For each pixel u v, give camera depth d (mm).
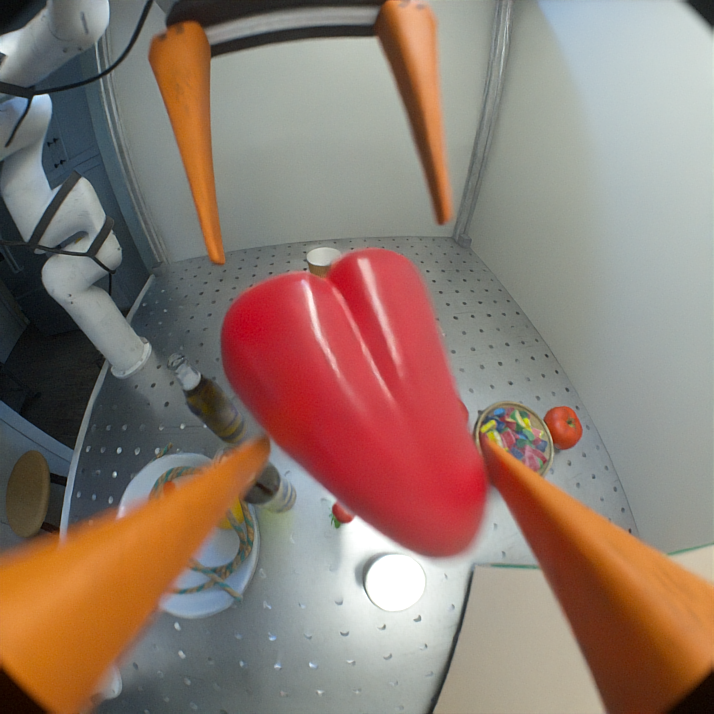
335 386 58
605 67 178
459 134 618
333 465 61
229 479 64
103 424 398
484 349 564
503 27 310
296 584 278
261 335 58
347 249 816
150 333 566
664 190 202
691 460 194
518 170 545
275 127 546
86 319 351
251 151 584
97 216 282
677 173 164
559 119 354
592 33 145
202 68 60
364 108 543
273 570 288
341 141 611
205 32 54
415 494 59
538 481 52
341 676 186
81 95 527
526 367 534
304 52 396
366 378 61
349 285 63
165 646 171
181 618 212
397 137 619
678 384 239
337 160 655
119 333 430
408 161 682
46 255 1045
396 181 730
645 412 307
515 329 611
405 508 59
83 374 1411
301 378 58
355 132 596
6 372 878
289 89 471
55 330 1542
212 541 290
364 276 62
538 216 529
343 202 763
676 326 240
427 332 67
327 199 746
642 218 265
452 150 660
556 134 382
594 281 411
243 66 392
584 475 368
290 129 560
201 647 187
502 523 332
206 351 536
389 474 59
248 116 504
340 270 65
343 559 306
